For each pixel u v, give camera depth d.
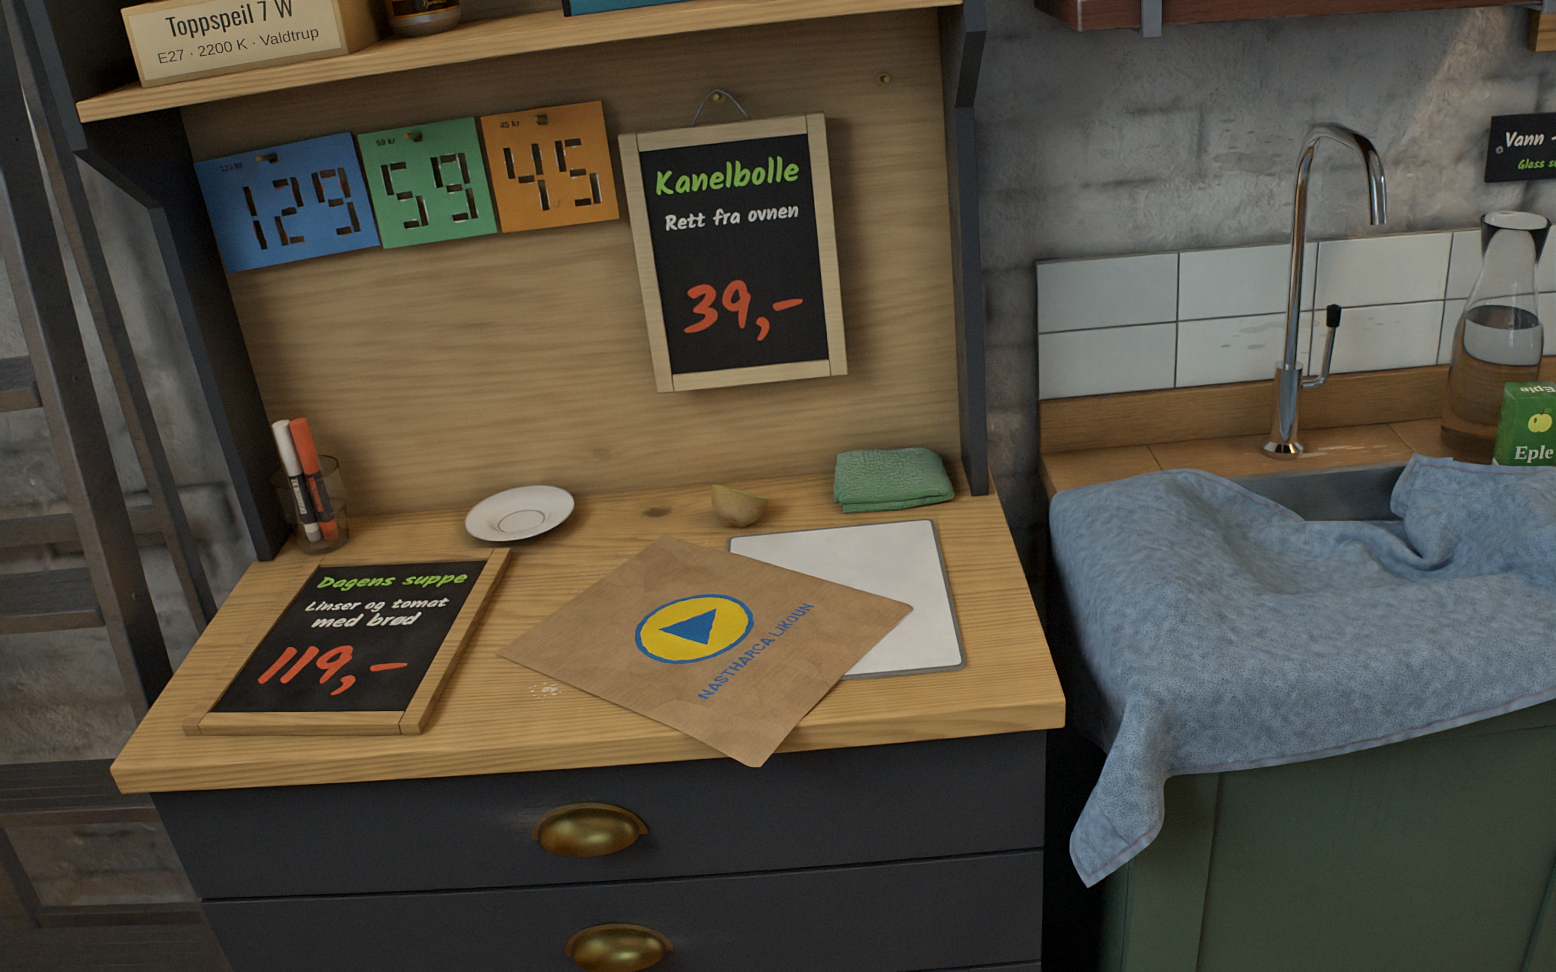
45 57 0.975
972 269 1.166
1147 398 1.315
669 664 1.069
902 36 1.147
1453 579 1.036
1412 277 1.257
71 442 1.144
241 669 1.114
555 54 1.156
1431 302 1.269
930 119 1.184
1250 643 0.990
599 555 1.255
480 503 1.349
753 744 0.966
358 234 1.220
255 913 1.118
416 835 1.067
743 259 1.222
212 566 1.460
